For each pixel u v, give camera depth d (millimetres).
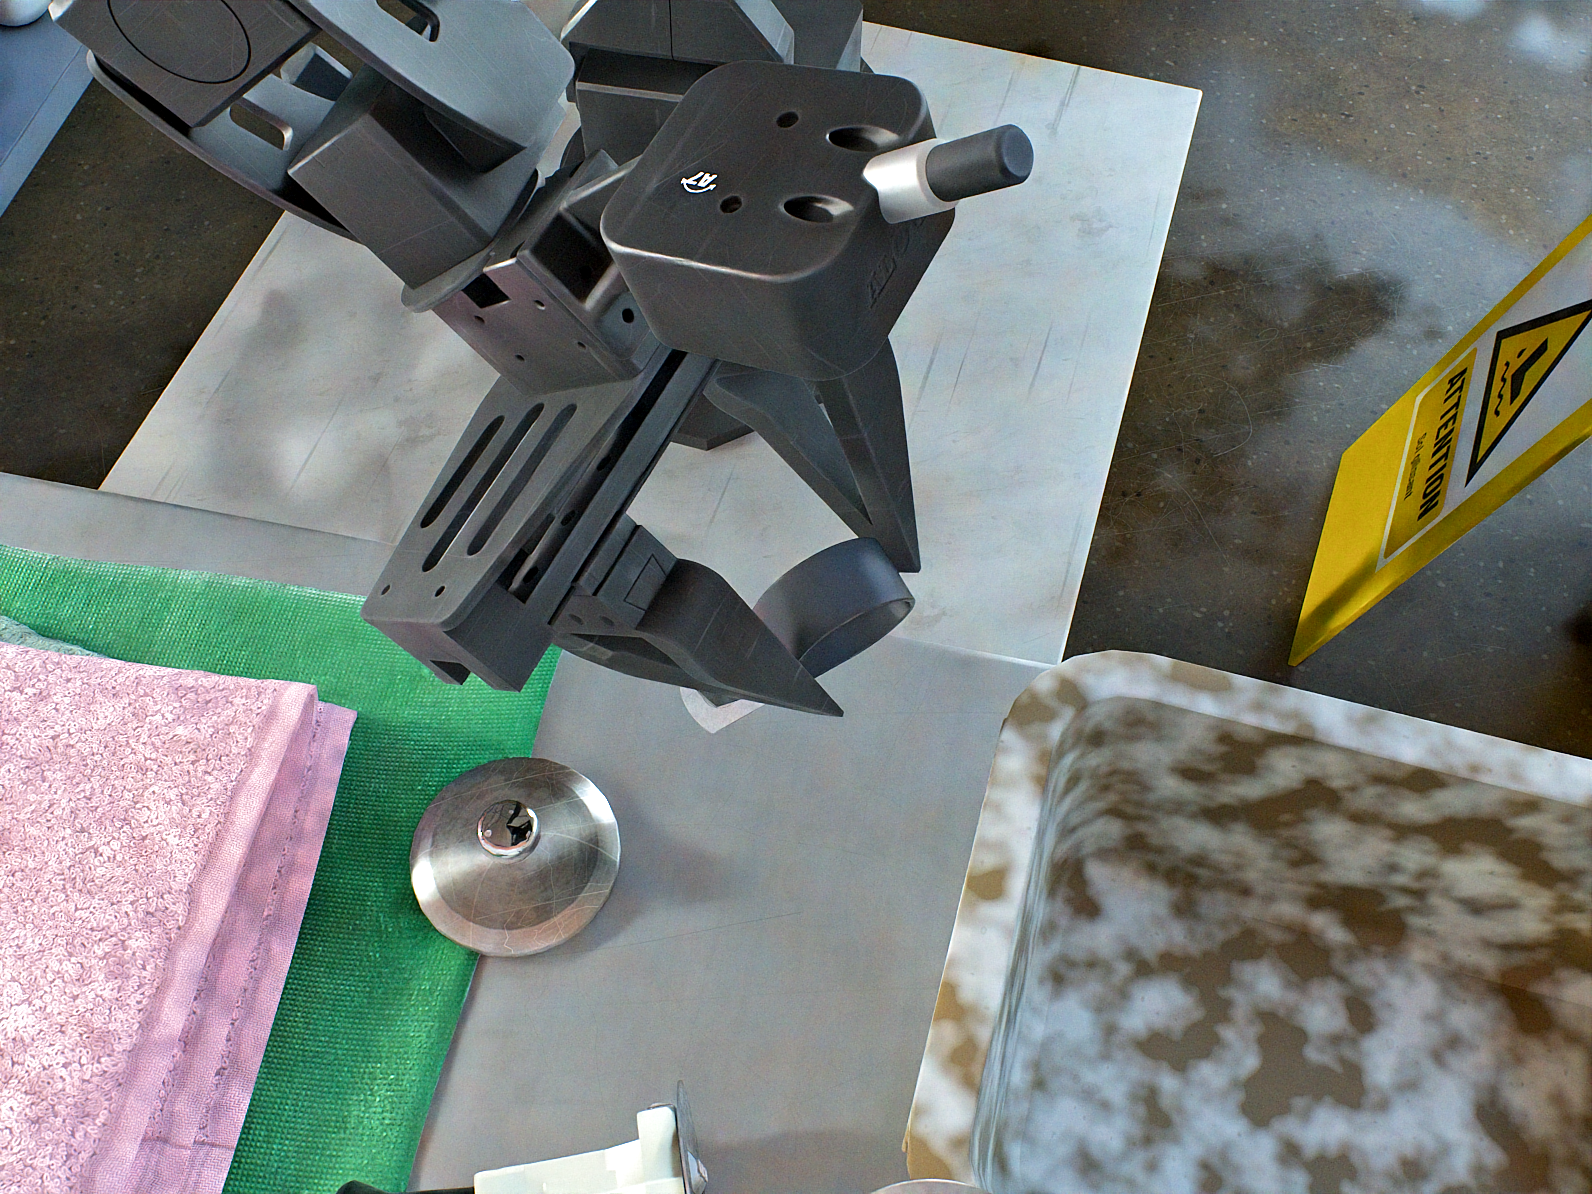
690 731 525
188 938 458
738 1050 468
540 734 524
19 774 483
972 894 400
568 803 502
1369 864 459
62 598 551
